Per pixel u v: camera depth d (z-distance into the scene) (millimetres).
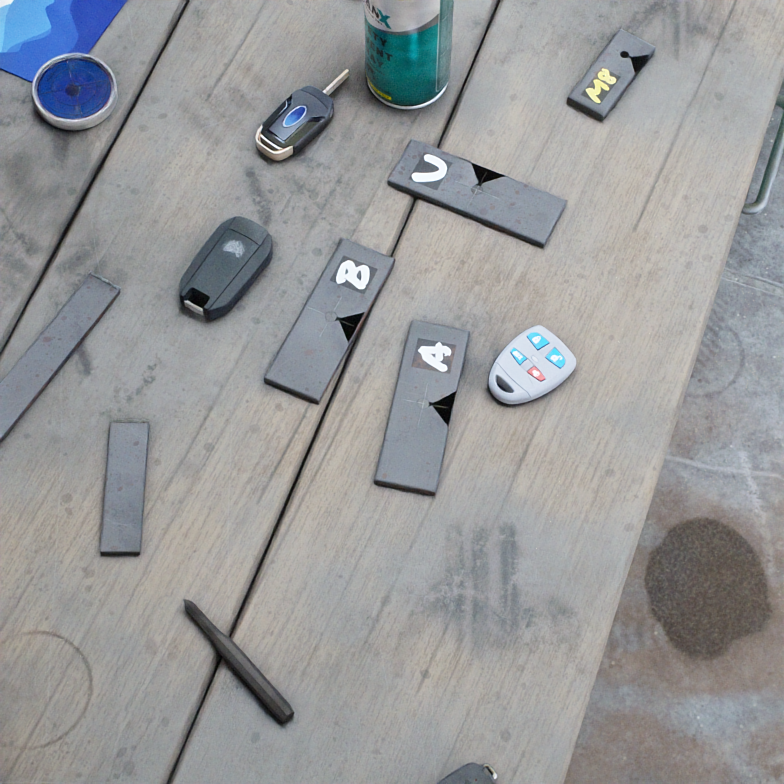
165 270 1186
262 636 1063
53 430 1128
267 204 1211
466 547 1091
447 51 1216
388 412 1135
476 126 1244
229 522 1098
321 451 1122
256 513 1101
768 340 2149
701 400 2109
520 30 1285
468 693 1046
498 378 1138
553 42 1280
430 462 1112
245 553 1088
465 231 1202
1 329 1163
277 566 1084
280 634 1063
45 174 1222
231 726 1036
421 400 1133
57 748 1029
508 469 1116
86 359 1153
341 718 1039
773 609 1983
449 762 1027
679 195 1217
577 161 1230
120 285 1180
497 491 1109
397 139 1238
